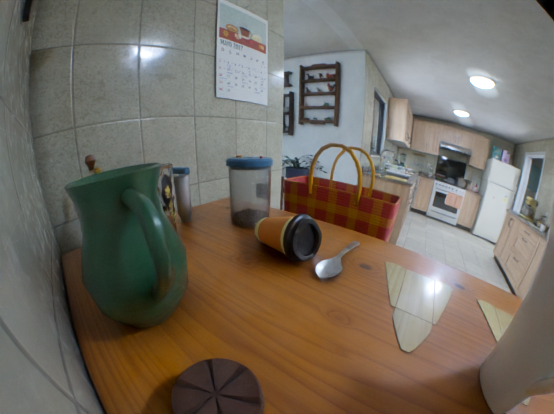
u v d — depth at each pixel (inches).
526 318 3.66
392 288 11.71
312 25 44.46
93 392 6.08
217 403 5.32
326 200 24.71
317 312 10.34
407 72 63.46
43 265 7.81
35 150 12.27
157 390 6.58
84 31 9.27
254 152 35.81
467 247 104.48
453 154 130.37
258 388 5.71
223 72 24.07
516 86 24.43
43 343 4.04
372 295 11.32
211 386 5.73
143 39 14.44
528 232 51.31
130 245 6.83
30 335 3.42
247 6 19.26
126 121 18.61
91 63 12.17
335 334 9.07
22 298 3.82
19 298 3.61
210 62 22.11
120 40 12.75
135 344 8.31
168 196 15.56
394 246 16.87
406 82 75.96
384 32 38.13
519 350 3.61
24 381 2.15
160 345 8.42
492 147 99.63
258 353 8.32
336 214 24.62
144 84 17.85
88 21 8.75
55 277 9.91
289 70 80.58
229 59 23.53
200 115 25.32
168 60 18.13
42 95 10.18
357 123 74.76
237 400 5.43
